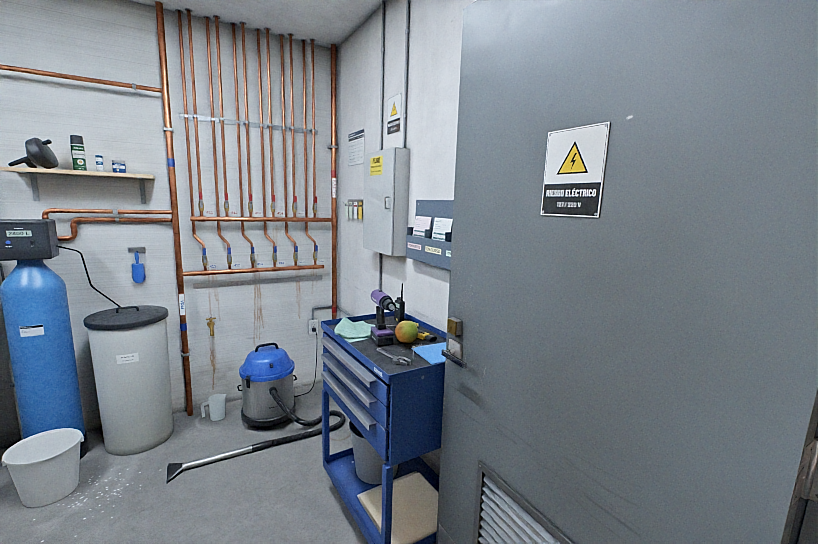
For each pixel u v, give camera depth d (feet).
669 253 2.378
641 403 2.587
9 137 6.772
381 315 5.530
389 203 6.649
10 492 6.371
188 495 6.424
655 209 2.433
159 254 8.183
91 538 5.565
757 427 2.056
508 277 3.590
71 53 6.983
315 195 9.353
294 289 9.753
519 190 3.406
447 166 5.676
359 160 8.430
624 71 2.547
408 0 6.237
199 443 7.793
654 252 2.454
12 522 5.794
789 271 1.908
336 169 9.746
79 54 7.038
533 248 3.309
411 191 6.615
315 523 5.944
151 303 8.262
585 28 2.767
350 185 9.000
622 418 2.709
